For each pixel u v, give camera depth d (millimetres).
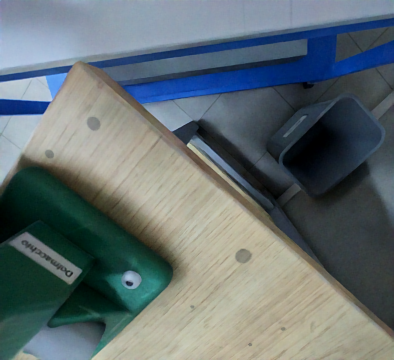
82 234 170
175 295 219
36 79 995
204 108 1014
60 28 184
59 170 182
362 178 783
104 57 195
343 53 931
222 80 776
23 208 165
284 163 1078
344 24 189
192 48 209
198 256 204
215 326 231
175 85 785
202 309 224
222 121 1029
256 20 178
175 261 207
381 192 682
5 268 126
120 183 184
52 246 155
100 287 186
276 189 1125
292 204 1016
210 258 205
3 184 188
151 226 196
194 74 742
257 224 193
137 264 179
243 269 208
